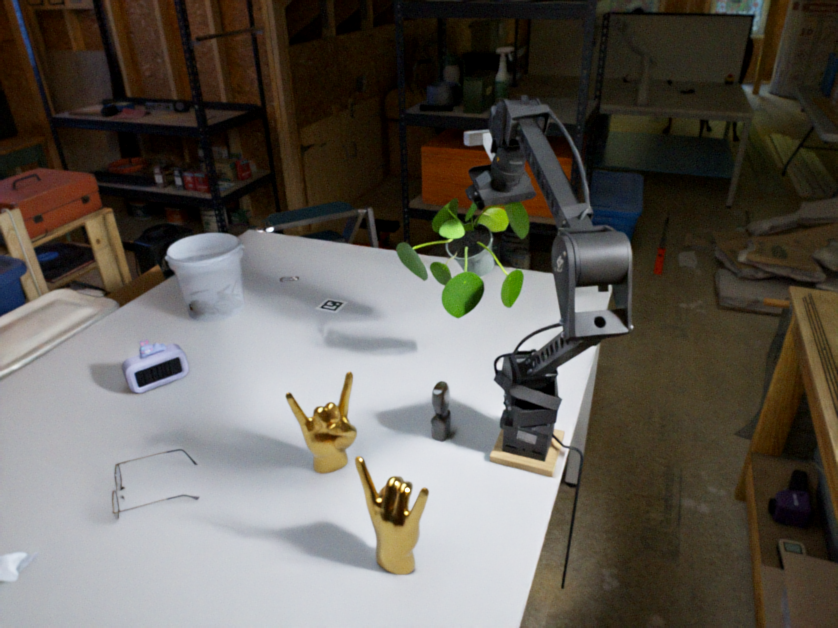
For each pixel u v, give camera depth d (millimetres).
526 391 1111
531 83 5404
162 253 3632
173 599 931
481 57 6327
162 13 3863
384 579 957
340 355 1512
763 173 5200
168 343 1576
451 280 1258
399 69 2946
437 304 1727
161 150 4470
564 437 1235
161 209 4556
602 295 1754
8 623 897
